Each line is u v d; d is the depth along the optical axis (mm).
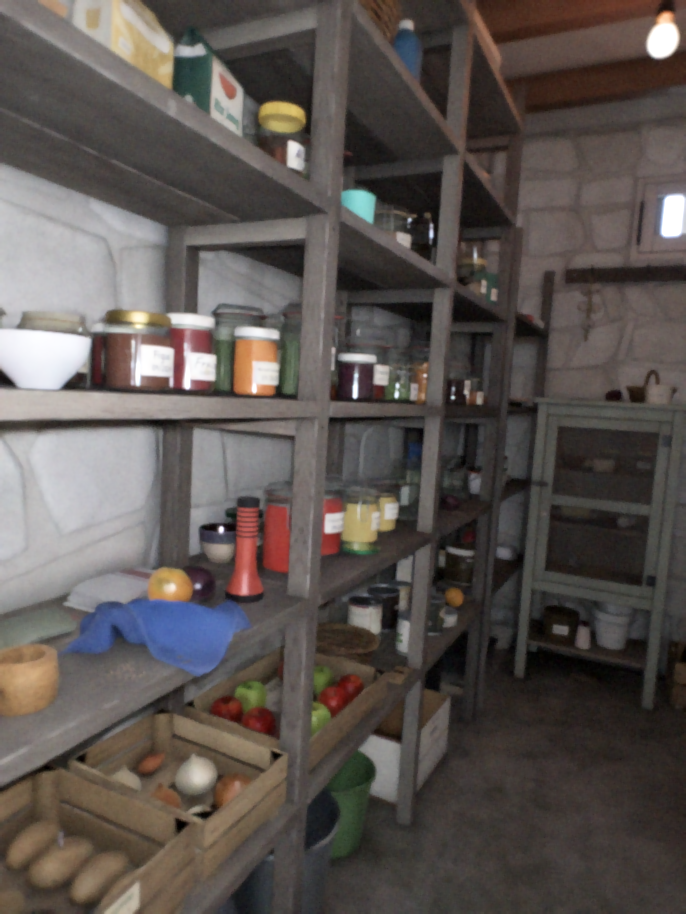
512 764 2082
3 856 934
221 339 1337
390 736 2203
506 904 1496
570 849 1696
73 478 1028
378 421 1708
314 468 1051
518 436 3061
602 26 2073
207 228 1114
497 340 2202
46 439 976
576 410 2574
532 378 3014
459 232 1821
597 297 2868
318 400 1040
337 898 1485
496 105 1941
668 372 2762
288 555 1180
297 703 1095
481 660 2384
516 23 1925
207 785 1087
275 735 1303
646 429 2467
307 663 1096
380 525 1602
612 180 2809
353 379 1258
